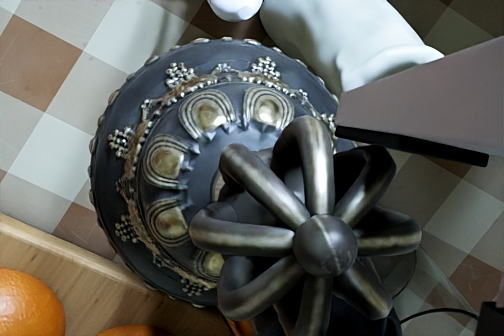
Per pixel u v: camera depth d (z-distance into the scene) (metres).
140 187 0.281
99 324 0.538
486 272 0.601
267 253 0.156
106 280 0.527
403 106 0.146
